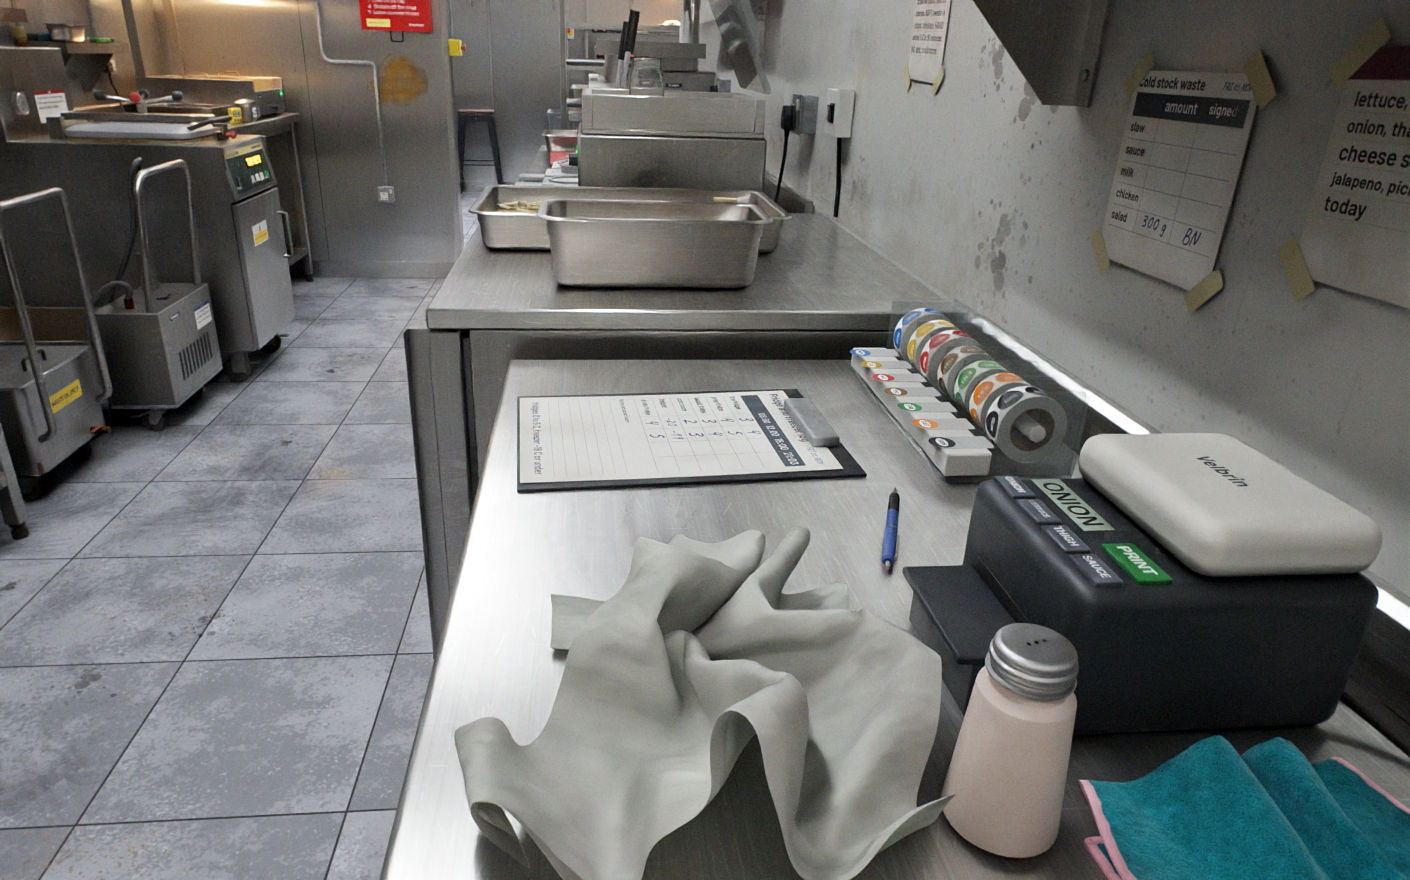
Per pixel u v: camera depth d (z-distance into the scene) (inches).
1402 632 21.19
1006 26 35.21
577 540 27.65
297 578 89.23
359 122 191.59
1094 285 35.59
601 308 45.32
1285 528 18.76
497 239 56.81
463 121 304.80
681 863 16.74
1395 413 22.33
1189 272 29.66
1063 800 18.49
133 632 80.27
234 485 107.36
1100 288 35.17
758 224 48.17
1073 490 23.02
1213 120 28.46
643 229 47.53
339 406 131.81
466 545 27.16
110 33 163.39
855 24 66.97
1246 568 18.84
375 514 101.91
